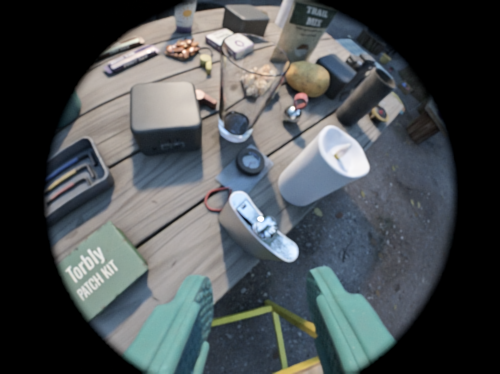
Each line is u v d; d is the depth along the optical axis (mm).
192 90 268
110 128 275
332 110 439
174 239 249
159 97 249
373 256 1264
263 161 311
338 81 406
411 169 1771
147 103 240
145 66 336
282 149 352
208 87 357
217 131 326
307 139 379
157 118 237
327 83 382
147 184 263
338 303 59
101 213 233
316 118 410
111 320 194
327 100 448
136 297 212
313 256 1141
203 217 269
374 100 344
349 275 1162
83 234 217
